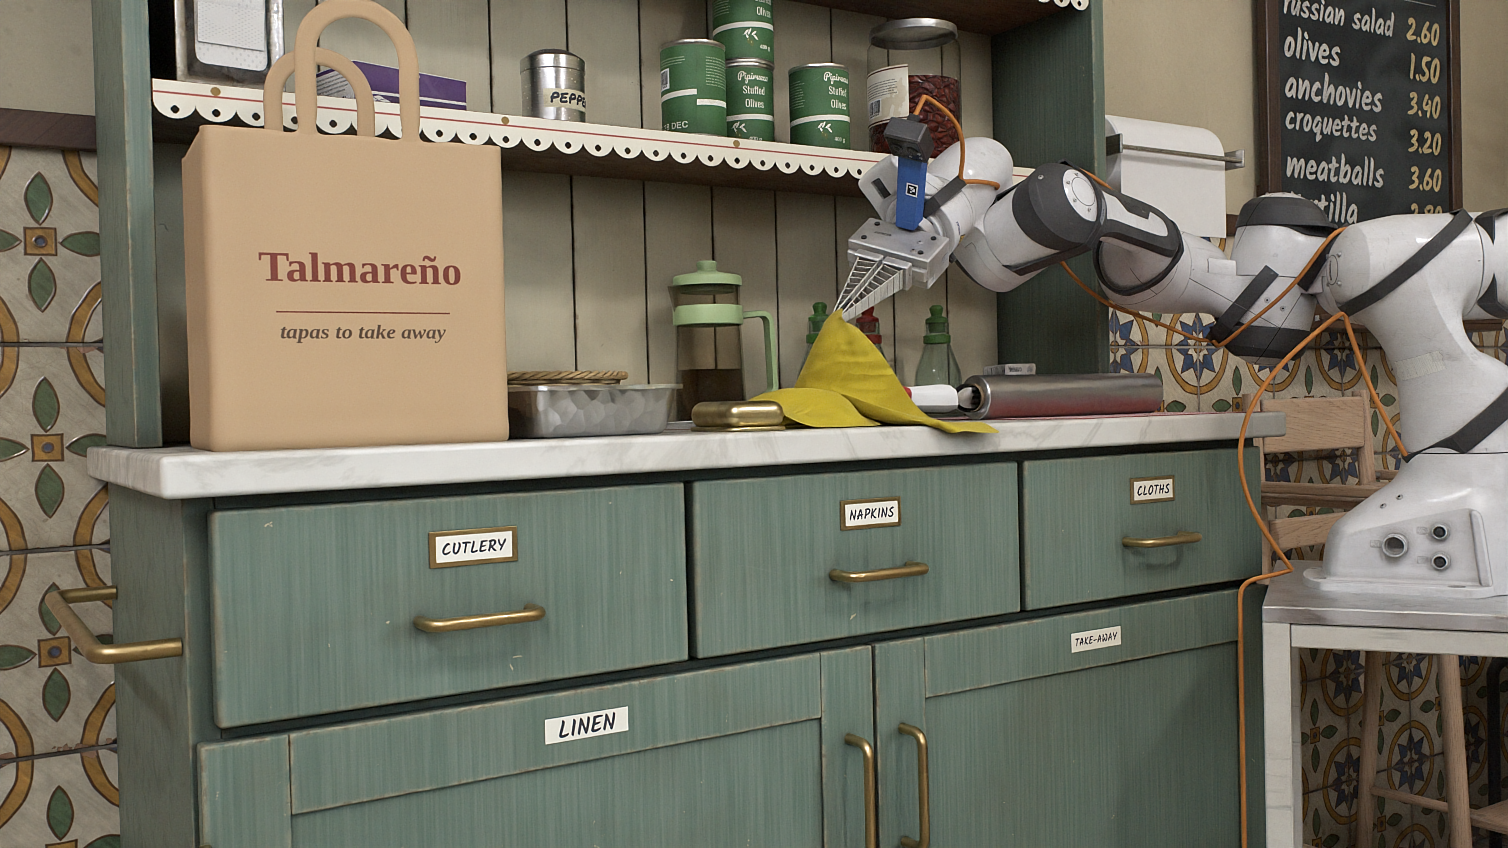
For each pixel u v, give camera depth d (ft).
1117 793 4.696
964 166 4.919
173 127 4.073
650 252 5.280
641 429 3.862
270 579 3.112
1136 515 4.727
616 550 3.604
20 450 4.158
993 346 6.281
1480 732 8.752
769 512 3.874
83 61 4.252
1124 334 6.889
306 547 3.156
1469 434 4.312
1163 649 4.806
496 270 3.513
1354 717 7.990
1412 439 4.462
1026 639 4.436
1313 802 7.772
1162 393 5.339
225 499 3.125
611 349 5.187
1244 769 4.788
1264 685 4.192
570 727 3.529
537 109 4.567
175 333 4.327
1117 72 6.857
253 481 3.053
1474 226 4.345
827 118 5.157
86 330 4.259
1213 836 4.980
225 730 3.126
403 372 3.399
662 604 3.681
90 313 4.265
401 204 3.395
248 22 4.032
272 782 3.115
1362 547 4.466
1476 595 4.217
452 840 3.367
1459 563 4.309
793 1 5.653
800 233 5.675
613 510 3.598
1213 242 7.273
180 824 3.227
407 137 3.402
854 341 4.463
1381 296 4.355
